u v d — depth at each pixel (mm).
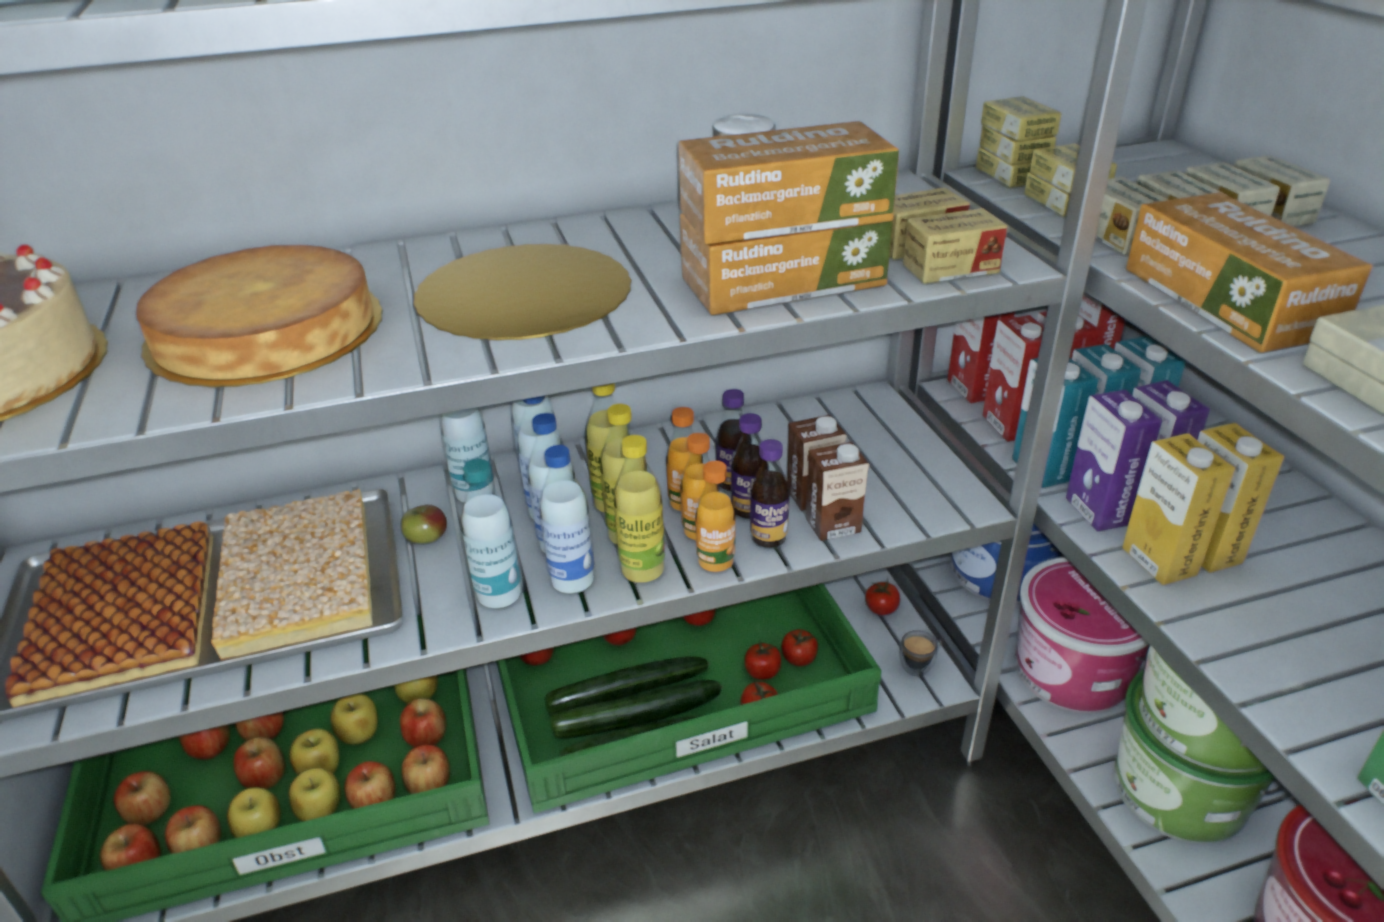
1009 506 1554
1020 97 1588
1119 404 1442
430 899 1692
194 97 1297
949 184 1632
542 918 1659
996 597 1647
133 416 1080
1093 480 1490
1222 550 1401
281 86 1320
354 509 1528
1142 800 1534
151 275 1377
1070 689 1702
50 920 1470
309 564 1429
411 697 1740
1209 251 1169
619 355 1171
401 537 1534
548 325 1221
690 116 1506
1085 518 1527
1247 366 1112
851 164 1178
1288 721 1207
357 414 1112
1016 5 1566
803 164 1162
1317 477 1601
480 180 1465
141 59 868
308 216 1420
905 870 1714
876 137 1218
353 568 1416
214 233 1395
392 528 1521
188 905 1481
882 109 1594
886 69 1559
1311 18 1456
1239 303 1141
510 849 1765
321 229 1435
